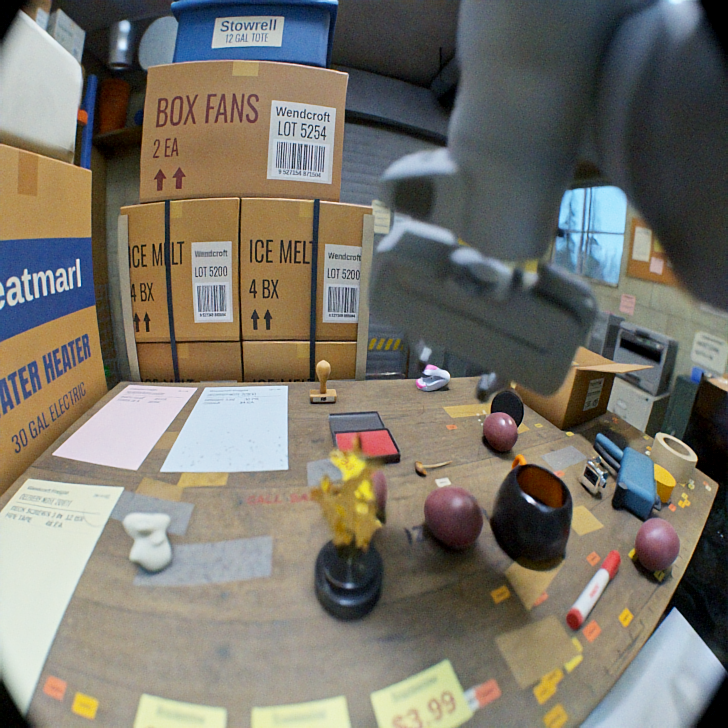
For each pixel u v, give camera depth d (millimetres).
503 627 201
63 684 84
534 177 114
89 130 1097
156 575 207
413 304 232
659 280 1442
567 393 525
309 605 223
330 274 662
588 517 309
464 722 136
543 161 108
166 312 576
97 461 309
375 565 233
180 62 468
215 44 479
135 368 579
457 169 138
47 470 253
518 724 126
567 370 185
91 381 454
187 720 113
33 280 268
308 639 195
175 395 538
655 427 1361
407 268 207
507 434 439
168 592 197
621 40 58
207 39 469
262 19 487
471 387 739
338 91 577
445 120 2371
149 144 469
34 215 250
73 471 275
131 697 109
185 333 601
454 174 140
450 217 155
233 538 274
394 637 202
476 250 165
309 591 236
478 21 90
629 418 1395
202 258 570
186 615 185
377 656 187
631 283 1729
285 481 372
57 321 340
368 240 659
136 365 578
